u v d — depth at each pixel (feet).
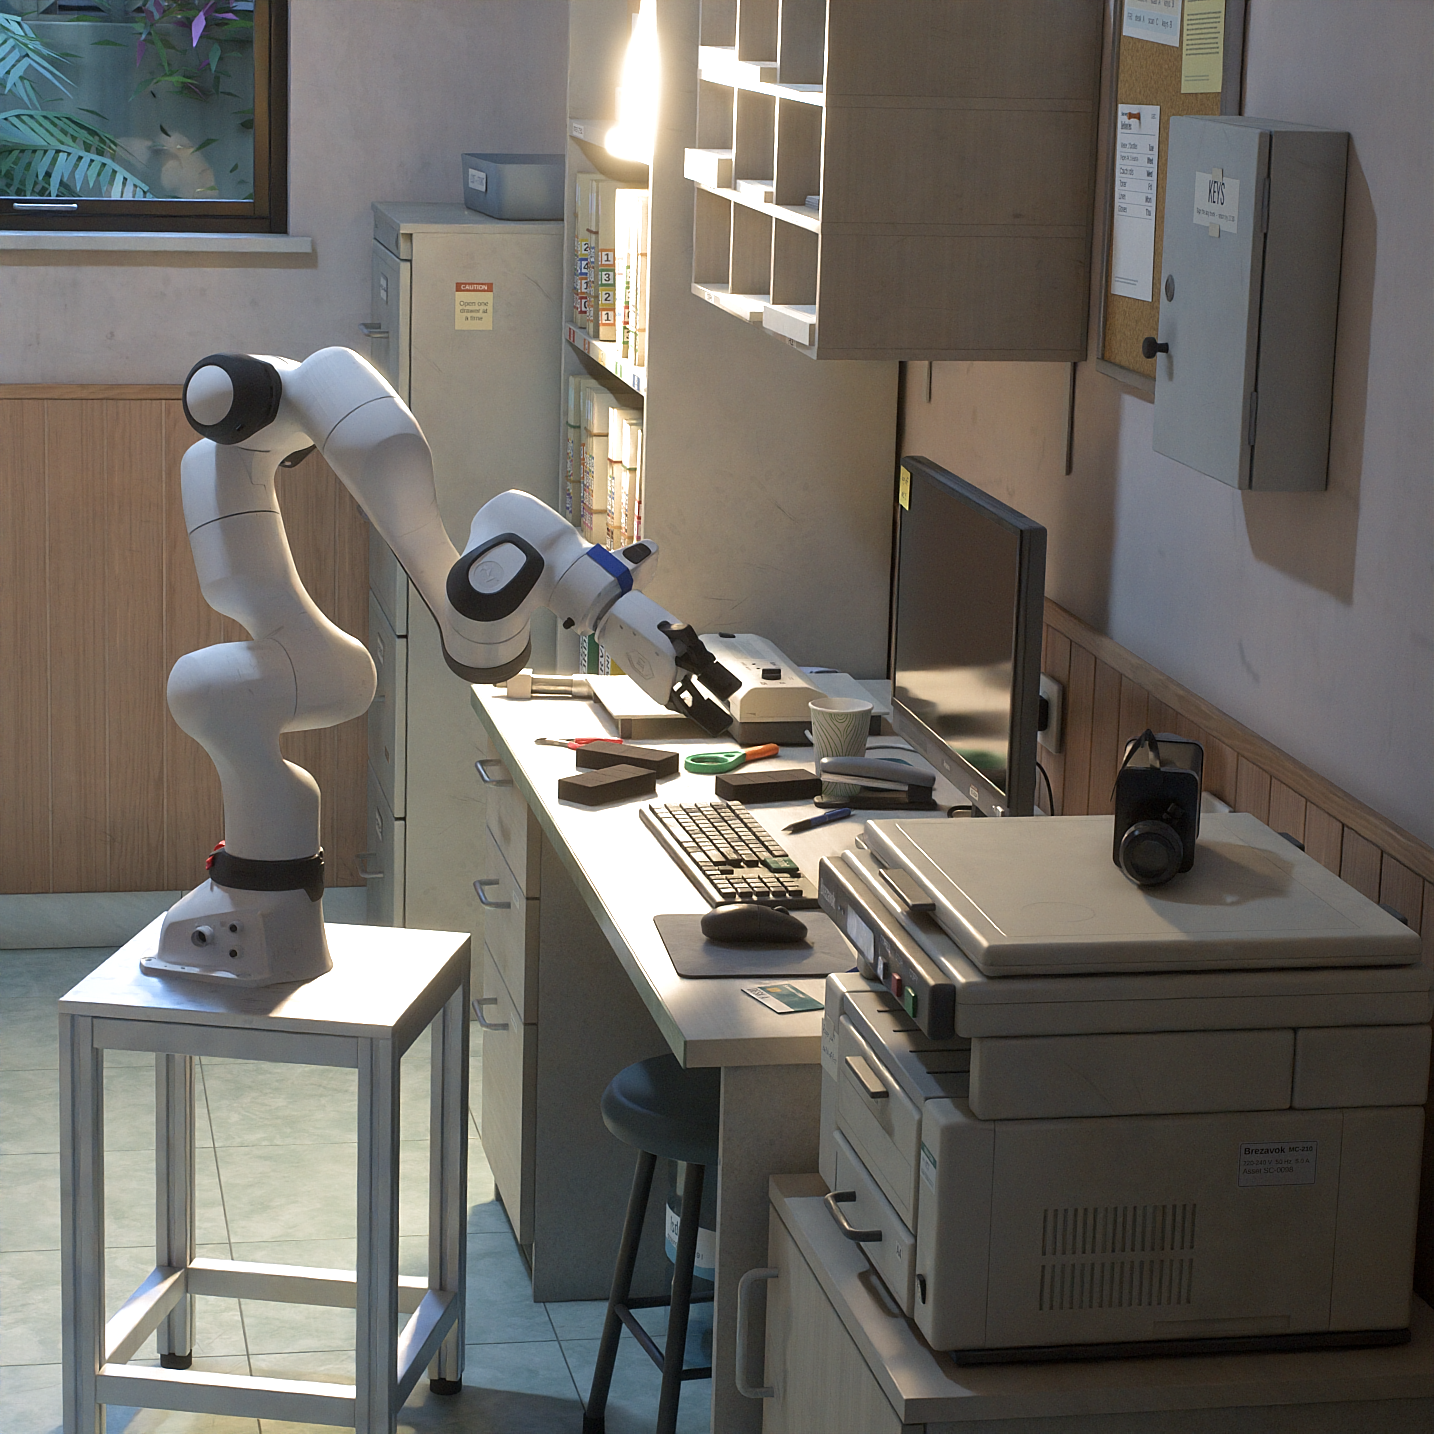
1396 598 10.604
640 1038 15.328
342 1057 13.023
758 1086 11.193
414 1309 14.425
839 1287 10.222
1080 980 9.479
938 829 10.652
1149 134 12.719
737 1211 11.268
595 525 18.125
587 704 15.904
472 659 13.022
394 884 19.272
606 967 15.232
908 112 13.319
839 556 16.535
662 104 15.941
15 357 19.941
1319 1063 9.647
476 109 20.126
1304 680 11.376
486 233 18.607
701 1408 14.423
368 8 19.897
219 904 13.462
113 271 19.941
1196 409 11.481
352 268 20.185
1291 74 11.425
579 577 12.858
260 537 13.396
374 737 20.218
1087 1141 9.569
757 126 14.939
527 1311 15.392
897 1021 10.374
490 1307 15.426
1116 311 13.140
